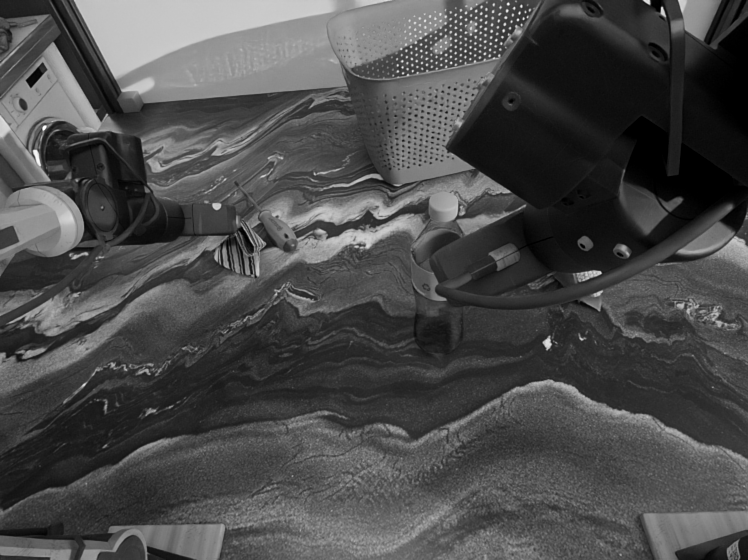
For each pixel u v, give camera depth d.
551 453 0.533
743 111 0.143
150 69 1.082
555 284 0.685
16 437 0.603
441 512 0.503
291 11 0.987
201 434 0.584
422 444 0.552
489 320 0.655
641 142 0.172
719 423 0.538
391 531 0.496
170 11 0.987
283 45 1.041
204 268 0.768
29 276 0.792
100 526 0.524
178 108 1.117
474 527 0.491
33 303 0.298
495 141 0.169
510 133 0.165
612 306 0.652
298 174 0.909
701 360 0.589
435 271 0.282
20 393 0.645
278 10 0.986
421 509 0.507
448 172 0.858
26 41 1.660
